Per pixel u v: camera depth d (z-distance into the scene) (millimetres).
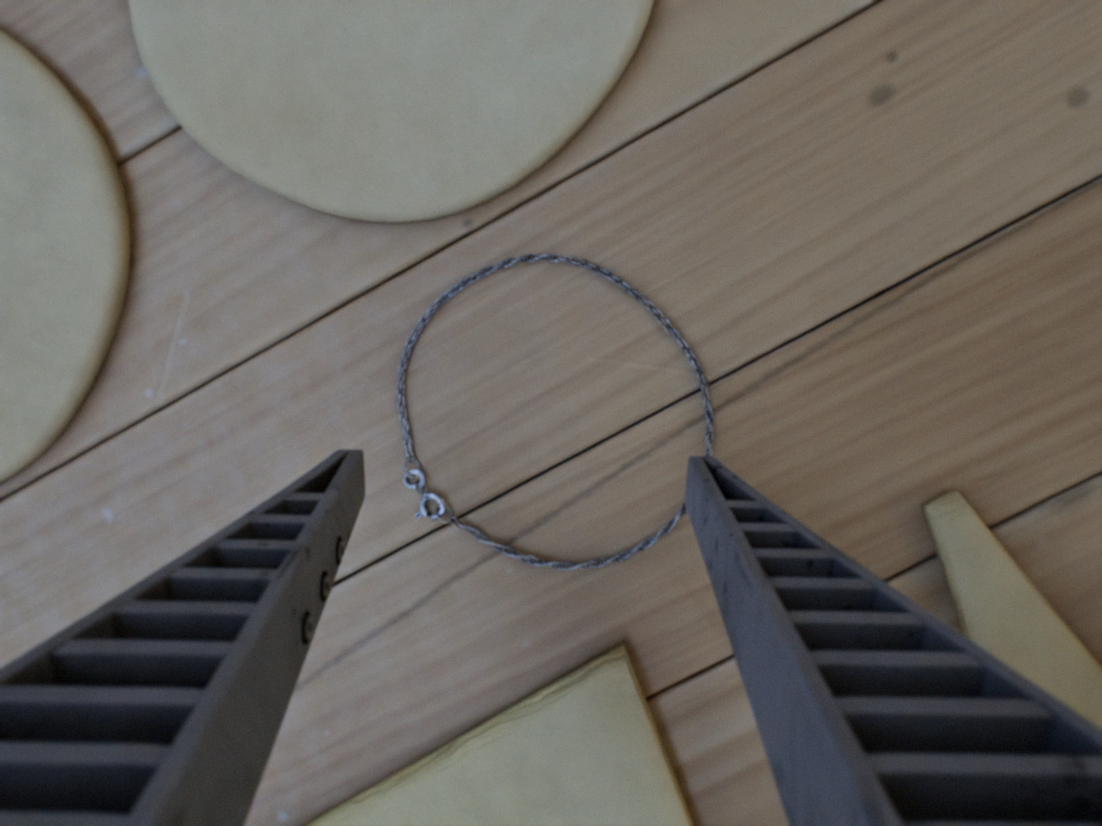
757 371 169
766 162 168
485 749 170
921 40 165
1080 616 164
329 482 142
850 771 74
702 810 172
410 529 176
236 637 98
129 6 176
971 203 164
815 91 167
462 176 169
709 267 169
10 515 185
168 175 181
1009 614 160
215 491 180
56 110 177
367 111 171
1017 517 166
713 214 169
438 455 175
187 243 180
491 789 170
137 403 182
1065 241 163
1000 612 160
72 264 177
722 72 169
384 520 177
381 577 177
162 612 97
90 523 183
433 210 170
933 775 75
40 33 183
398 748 178
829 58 167
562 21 167
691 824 168
